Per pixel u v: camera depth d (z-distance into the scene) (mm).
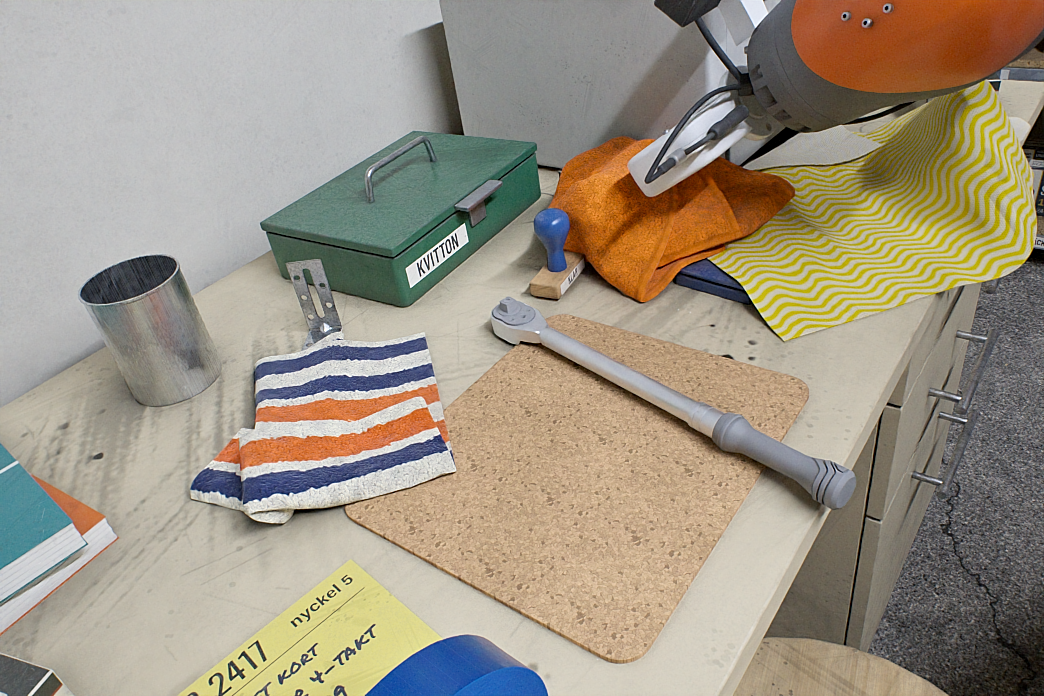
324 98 877
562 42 805
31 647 457
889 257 662
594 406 555
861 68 508
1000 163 648
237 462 554
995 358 1662
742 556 438
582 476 501
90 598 481
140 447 597
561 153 886
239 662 427
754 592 418
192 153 769
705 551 440
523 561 452
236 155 808
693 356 586
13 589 464
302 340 689
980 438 1485
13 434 635
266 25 798
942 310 832
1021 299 1815
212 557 494
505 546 463
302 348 675
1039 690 1091
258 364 640
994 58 477
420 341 654
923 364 819
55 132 667
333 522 504
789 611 1046
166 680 426
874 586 963
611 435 528
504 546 463
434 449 528
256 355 680
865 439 524
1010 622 1178
